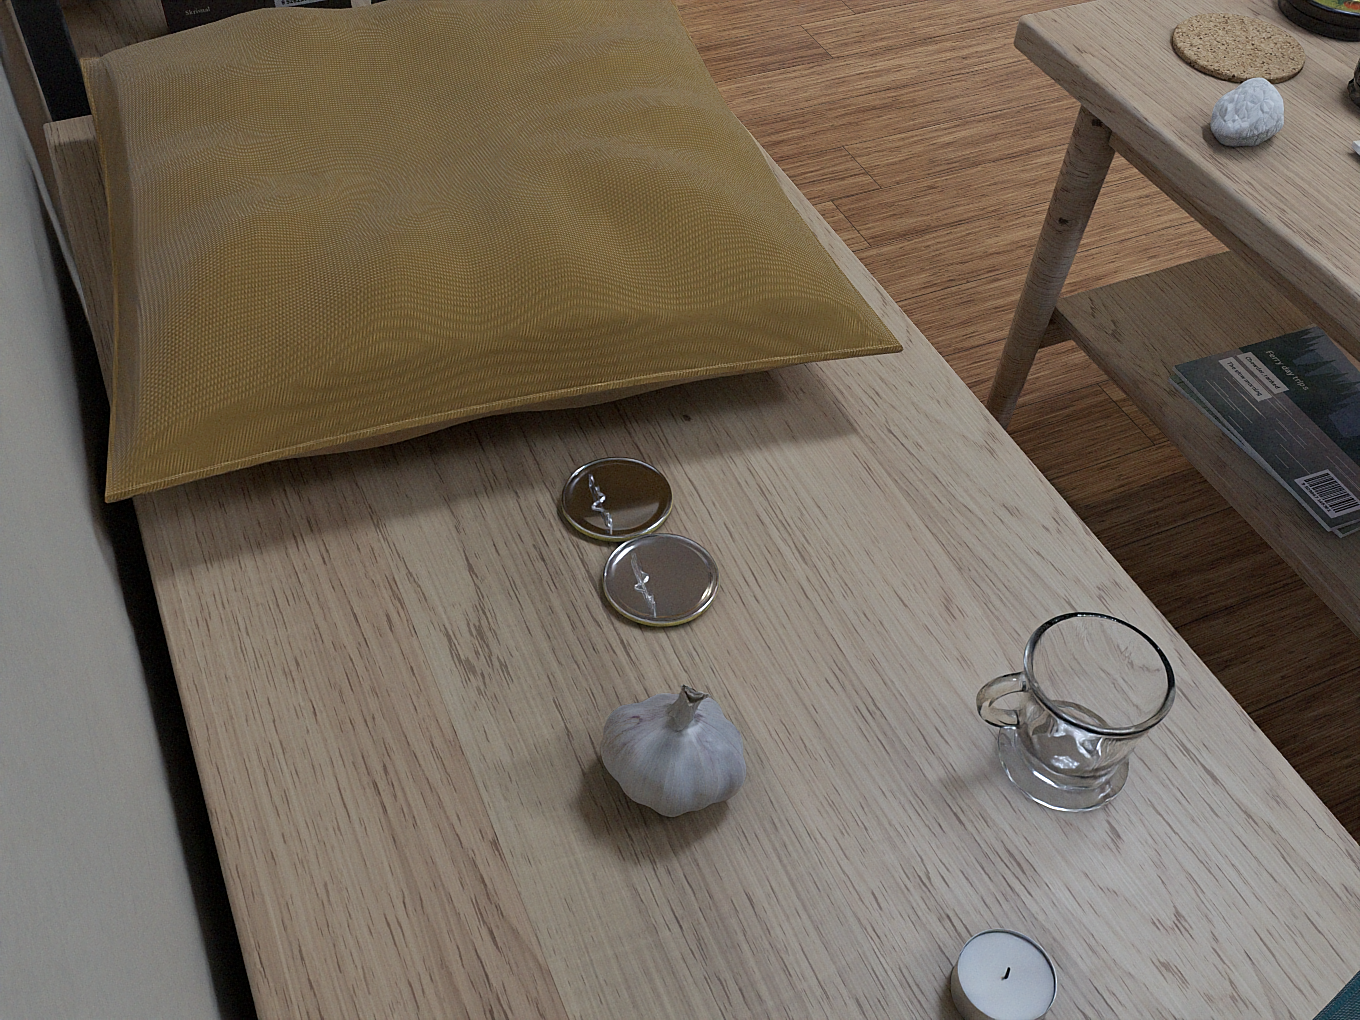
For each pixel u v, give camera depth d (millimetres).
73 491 594
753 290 692
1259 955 543
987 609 658
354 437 648
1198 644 1202
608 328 671
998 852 570
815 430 738
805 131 1743
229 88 762
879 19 1951
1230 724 618
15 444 467
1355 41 1055
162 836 534
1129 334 1230
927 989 528
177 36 832
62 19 932
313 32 804
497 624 641
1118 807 586
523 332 660
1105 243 1603
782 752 599
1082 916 551
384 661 625
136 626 685
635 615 641
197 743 592
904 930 545
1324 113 980
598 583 661
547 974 527
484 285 663
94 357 973
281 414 636
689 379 706
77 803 376
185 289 650
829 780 590
